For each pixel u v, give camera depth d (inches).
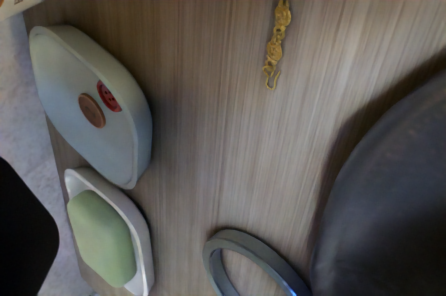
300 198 11.41
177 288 18.53
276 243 12.93
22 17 15.92
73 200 17.82
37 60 14.78
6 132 17.88
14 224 3.76
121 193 17.09
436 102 7.54
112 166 15.59
